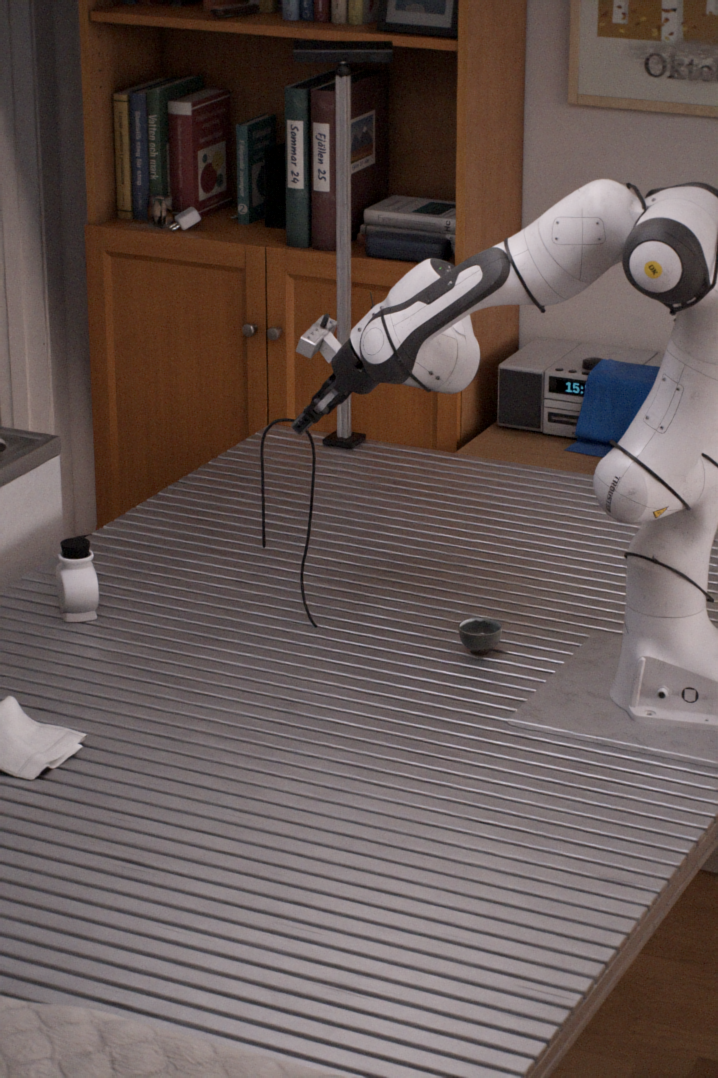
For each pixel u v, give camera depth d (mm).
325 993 2667
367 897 2862
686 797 3106
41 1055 2121
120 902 2852
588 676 3422
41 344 5126
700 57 4366
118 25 4679
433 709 3344
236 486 4178
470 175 4366
